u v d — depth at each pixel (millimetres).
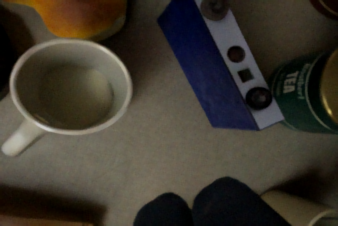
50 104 301
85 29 286
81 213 307
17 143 222
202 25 252
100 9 279
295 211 302
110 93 314
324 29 384
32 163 303
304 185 376
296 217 295
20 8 302
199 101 342
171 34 317
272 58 367
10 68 269
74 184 312
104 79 313
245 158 358
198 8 247
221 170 351
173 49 332
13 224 258
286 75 333
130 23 327
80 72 308
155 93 333
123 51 325
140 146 329
